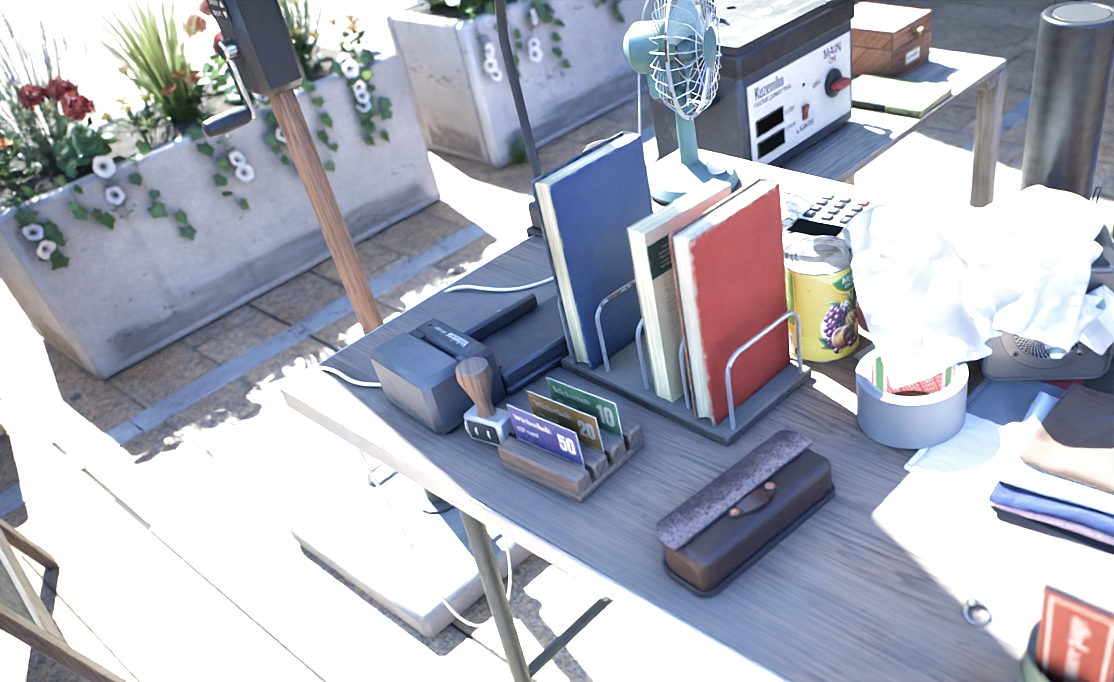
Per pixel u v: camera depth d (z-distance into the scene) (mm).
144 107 2428
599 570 768
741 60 1425
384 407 967
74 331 2369
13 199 2158
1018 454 795
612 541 791
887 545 758
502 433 878
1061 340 787
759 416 887
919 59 1928
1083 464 777
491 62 3020
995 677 655
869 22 1873
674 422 902
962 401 829
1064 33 839
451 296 1124
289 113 1355
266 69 1290
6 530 1840
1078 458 785
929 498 793
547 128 3346
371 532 1841
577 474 819
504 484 858
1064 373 874
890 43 1832
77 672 1547
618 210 900
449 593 1700
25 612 1543
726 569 734
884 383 891
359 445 956
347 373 1022
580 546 790
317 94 2643
